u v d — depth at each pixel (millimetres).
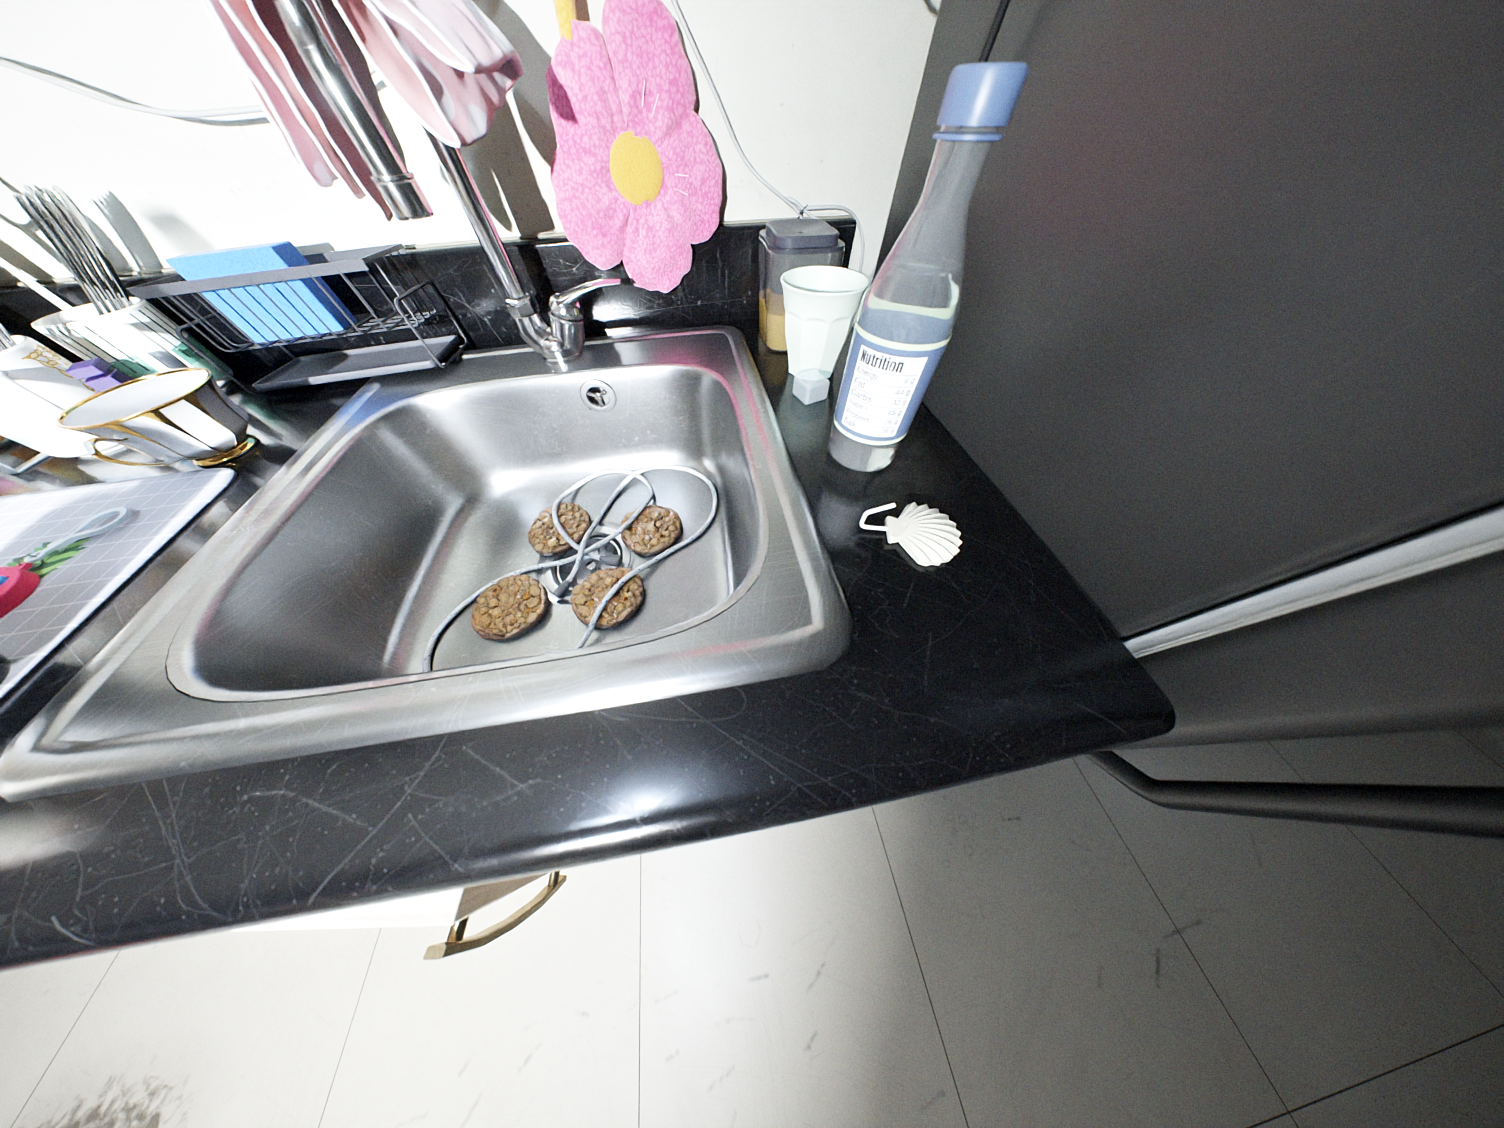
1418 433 108
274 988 643
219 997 635
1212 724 170
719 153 355
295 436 332
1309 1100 542
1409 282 106
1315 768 825
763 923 695
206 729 167
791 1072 580
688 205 355
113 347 324
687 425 450
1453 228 98
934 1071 576
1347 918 667
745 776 158
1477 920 657
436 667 327
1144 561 190
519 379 385
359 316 400
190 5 242
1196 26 141
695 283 434
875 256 456
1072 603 207
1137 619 198
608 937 686
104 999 633
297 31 162
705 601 371
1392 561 122
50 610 213
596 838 146
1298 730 143
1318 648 134
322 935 687
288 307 335
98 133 278
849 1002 627
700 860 758
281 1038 606
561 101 284
